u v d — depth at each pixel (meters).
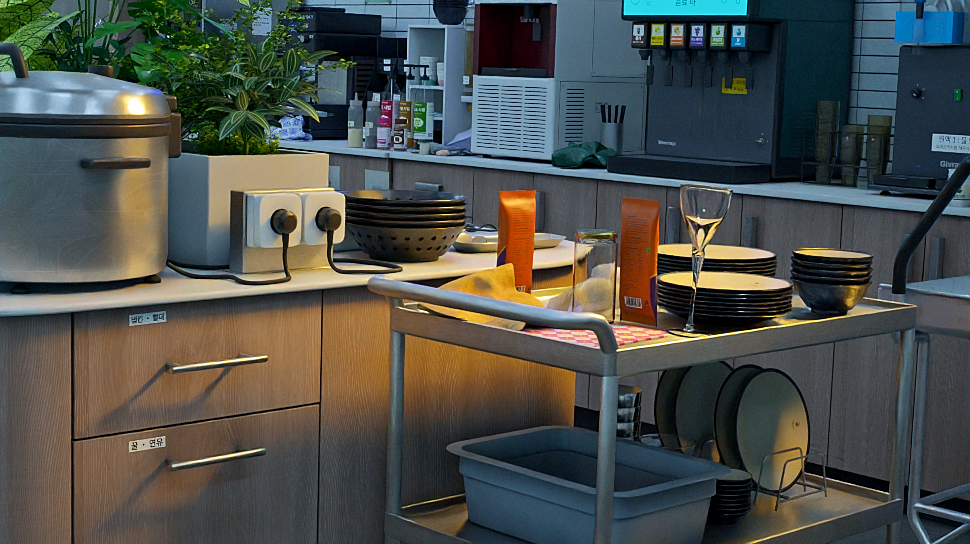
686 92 5.329
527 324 2.488
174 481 2.420
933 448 4.498
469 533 2.544
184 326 2.400
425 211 2.774
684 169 5.102
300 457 2.580
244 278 2.558
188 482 2.438
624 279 2.541
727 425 2.819
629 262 2.529
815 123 5.218
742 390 2.755
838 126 5.308
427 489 2.780
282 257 2.646
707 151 5.281
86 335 2.289
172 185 2.714
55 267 2.314
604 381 2.225
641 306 2.526
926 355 3.671
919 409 3.688
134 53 2.935
